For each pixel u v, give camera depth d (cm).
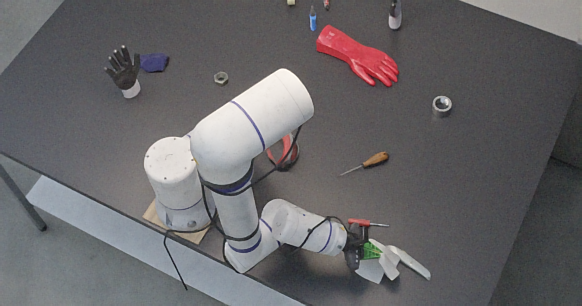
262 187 248.3
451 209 239.9
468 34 275.2
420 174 247.0
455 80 265.1
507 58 268.6
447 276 228.6
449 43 273.6
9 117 269.5
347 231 211.5
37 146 262.3
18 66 281.3
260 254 216.9
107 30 287.3
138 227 311.8
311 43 277.6
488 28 276.1
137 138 261.3
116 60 279.5
